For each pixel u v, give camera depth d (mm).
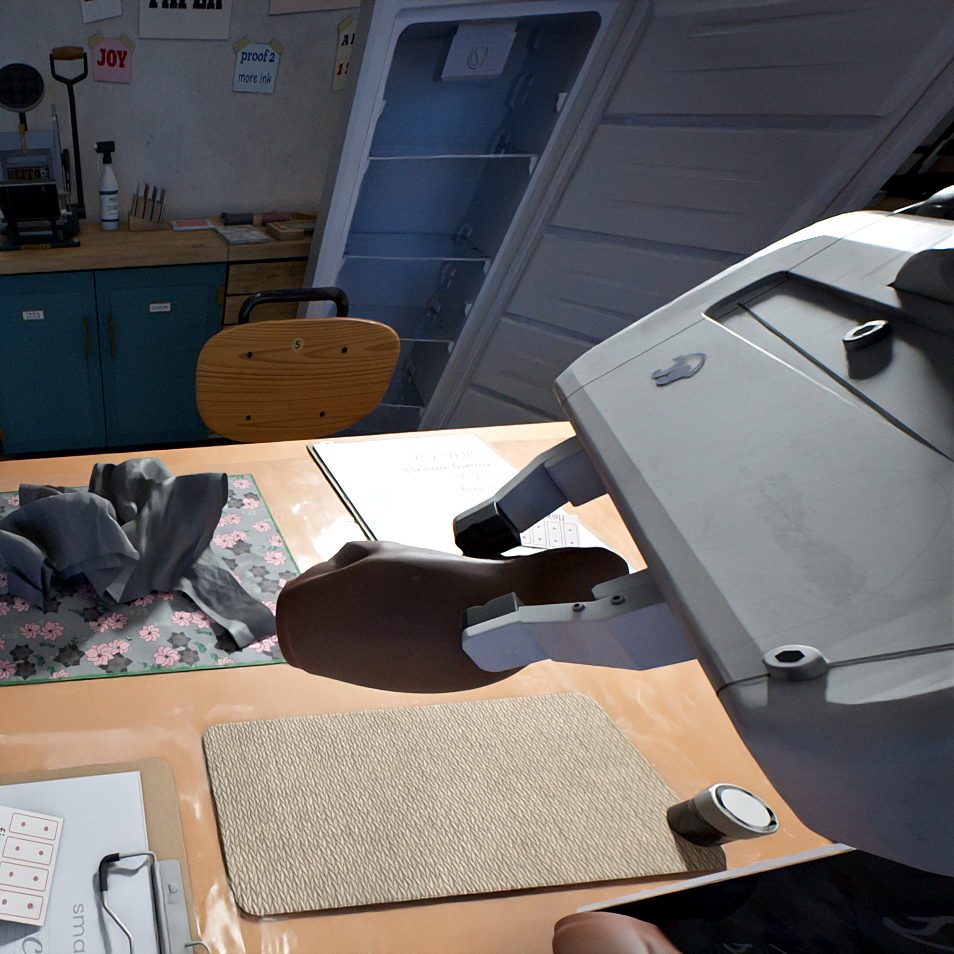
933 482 80
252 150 1720
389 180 1288
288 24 1505
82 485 592
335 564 202
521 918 272
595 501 537
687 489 114
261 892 283
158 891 279
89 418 1884
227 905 281
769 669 78
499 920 272
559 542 476
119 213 1824
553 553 160
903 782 66
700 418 125
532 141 1009
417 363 1497
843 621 77
